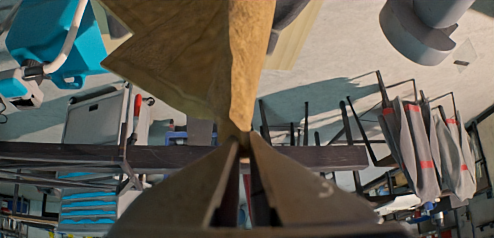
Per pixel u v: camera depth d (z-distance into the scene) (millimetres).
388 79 2434
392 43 562
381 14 582
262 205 80
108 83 2243
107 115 2142
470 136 3636
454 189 2198
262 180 80
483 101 2904
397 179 4963
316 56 2120
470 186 2212
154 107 2631
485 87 2614
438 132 2402
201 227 55
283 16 500
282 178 79
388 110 2184
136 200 65
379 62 2211
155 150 1046
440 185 2003
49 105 2453
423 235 4063
